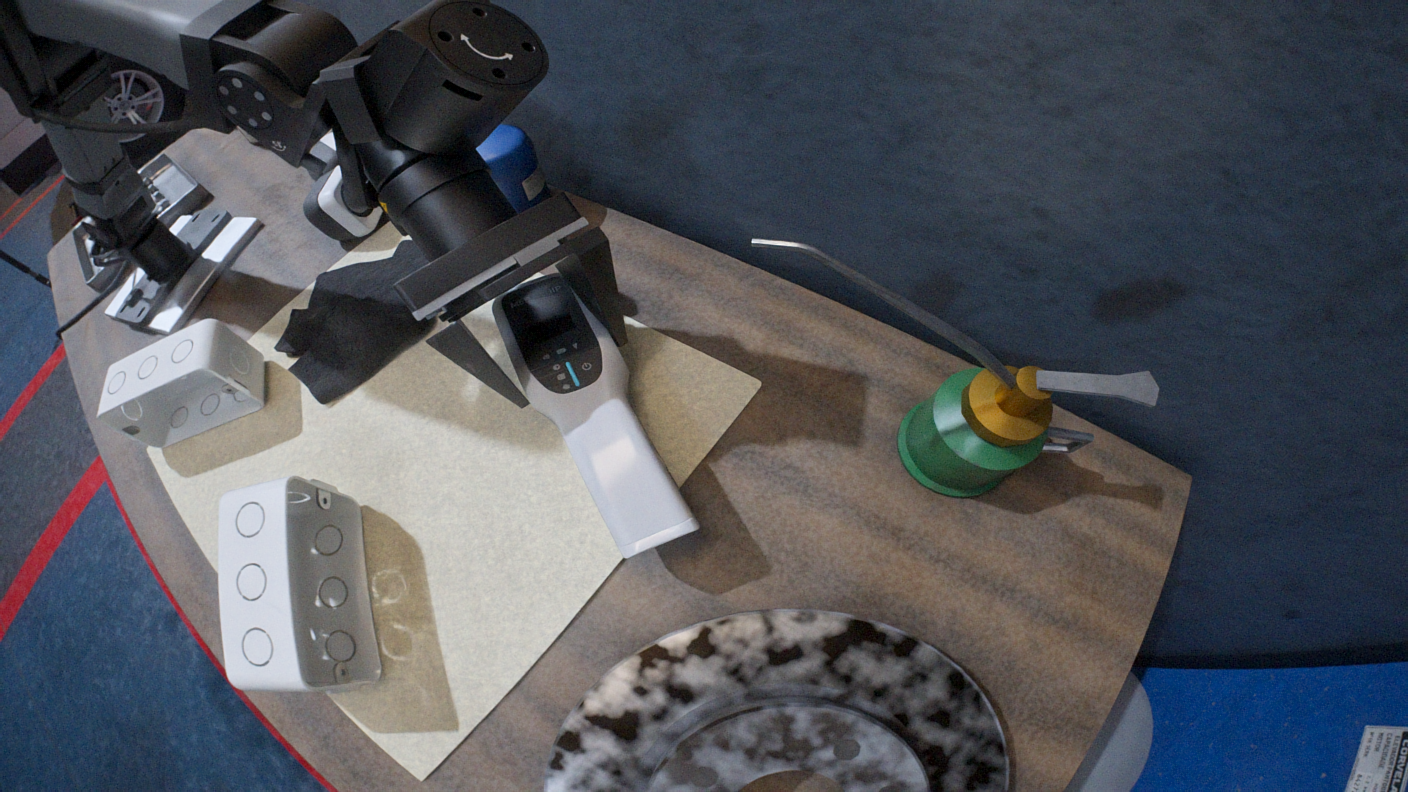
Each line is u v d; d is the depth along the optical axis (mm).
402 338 380
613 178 458
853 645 260
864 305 418
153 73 1731
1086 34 167
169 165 614
